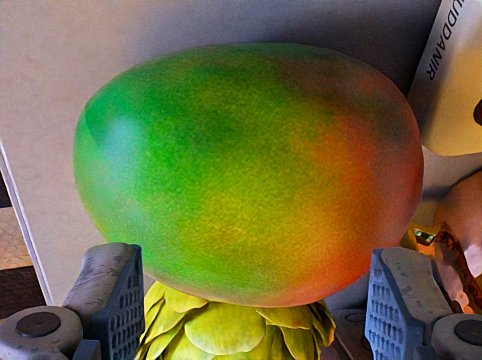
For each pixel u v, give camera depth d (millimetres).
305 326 291
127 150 193
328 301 433
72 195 292
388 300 145
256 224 196
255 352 289
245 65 200
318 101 199
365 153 202
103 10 221
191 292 221
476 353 121
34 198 289
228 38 241
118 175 196
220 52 203
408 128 215
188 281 213
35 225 304
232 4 230
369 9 245
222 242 198
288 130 194
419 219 374
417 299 138
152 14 226
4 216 1774
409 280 145
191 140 190
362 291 432
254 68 201
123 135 193
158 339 298
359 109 203
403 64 272
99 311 134
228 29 238
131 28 229
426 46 257
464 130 272
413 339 131
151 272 216
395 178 209
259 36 244
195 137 190
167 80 195
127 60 239
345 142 198
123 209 201
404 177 213
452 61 240
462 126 269
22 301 2129
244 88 196
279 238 199
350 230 205
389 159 207
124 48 235
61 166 276
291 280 211
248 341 279
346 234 205
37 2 213
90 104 203
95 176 202
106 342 133
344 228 204
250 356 288
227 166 191
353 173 200
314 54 214
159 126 190
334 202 199
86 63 236
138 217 200
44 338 123
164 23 230
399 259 153
